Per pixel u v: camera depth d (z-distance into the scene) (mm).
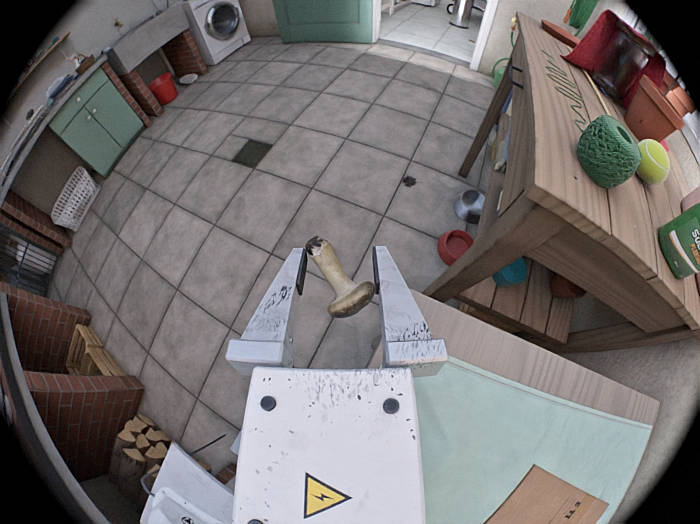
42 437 203
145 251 1197
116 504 471
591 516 119
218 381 958
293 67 1698
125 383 830
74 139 978
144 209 1298
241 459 66
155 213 1277
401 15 2158
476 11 2452
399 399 83
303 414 79
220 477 681
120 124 1334
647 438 146
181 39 1382
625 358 328
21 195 812
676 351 176
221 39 1717
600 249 212
